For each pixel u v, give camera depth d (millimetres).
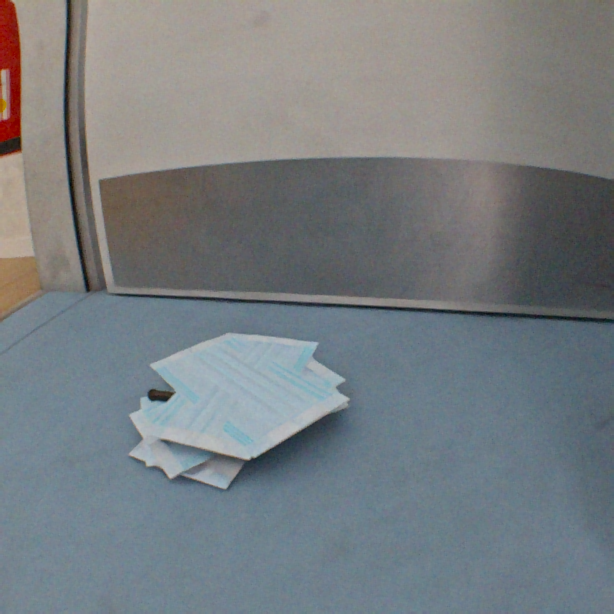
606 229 452
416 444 334
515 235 494
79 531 245
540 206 471
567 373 403
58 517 254
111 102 556
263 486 301
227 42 486
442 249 527
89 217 682
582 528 217
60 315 631
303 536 256
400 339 504
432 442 334
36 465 306
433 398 391
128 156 586
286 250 581
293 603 206
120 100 552
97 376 453
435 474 300
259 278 608
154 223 617
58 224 685
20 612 170
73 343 534
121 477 306
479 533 241
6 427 351
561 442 308
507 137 452
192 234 608
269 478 309
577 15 349
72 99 594
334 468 316
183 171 573
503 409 363
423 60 441
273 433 308
